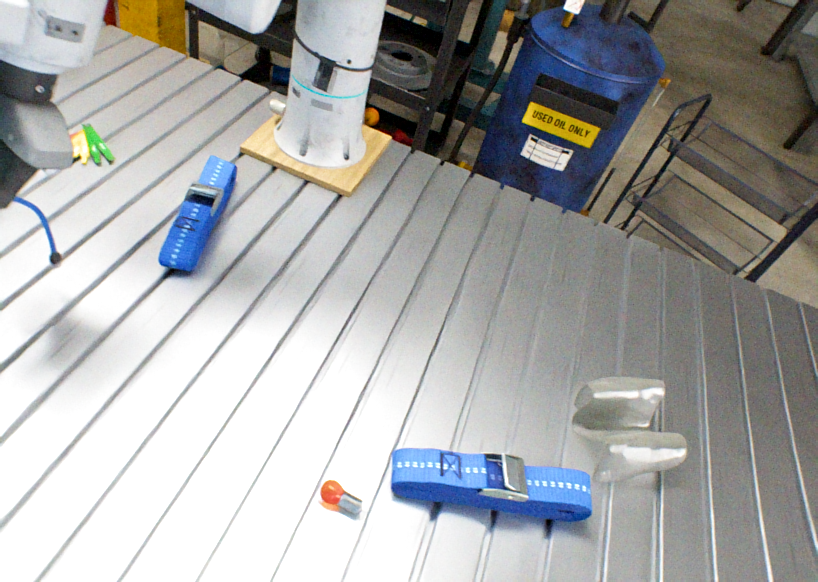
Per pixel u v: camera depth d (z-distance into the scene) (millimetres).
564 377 784
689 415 786
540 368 786
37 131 505
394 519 603
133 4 1939
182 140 960
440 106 2376
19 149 505
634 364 829
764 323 956
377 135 1074
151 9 1925
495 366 771
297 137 954
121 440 600
